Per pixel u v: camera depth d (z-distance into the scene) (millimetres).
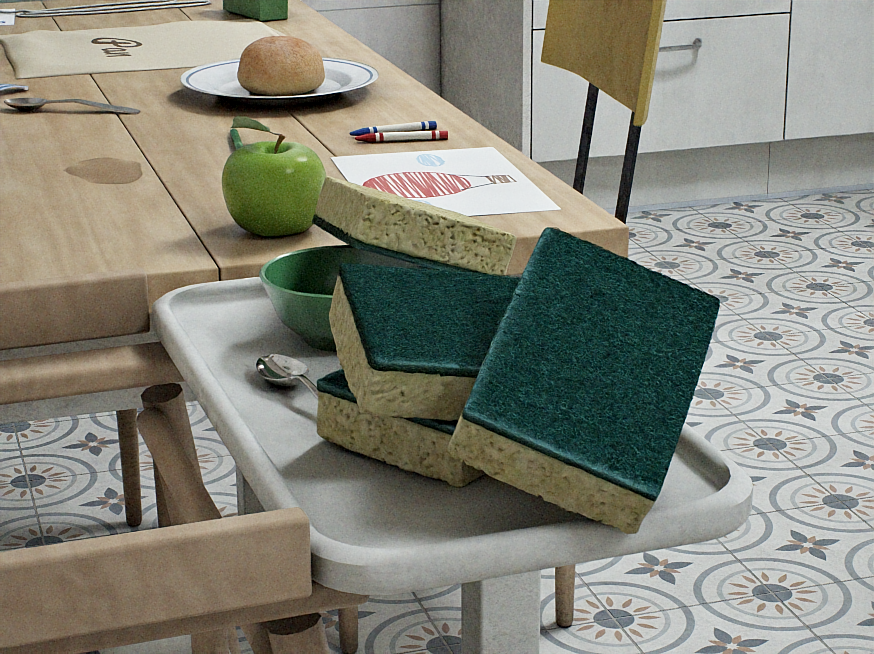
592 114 2404
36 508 2724
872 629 2362
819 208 4182
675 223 4079
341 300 1004
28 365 1184
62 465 2868
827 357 3286
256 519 864
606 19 2331
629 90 2241
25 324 1199
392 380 942
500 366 906
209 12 2330
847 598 2441
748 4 4019
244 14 2289
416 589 880
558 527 899
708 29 4009
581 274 968
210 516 1054
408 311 986
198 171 1596
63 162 1629
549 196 1513
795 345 3345
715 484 970
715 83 4056
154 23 2261
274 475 959
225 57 2055
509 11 3951
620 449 889
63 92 1898
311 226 1437
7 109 1827
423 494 964
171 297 1232
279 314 1162
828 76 4133
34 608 833
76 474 2836
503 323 928
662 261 3822
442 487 972
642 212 4163
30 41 2109
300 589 875
